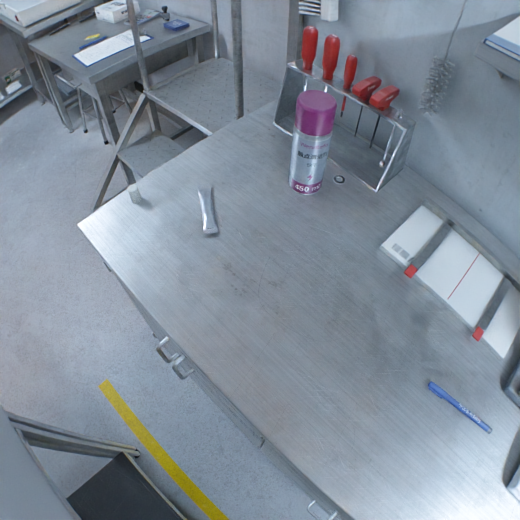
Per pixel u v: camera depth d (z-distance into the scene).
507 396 0.497
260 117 0.793
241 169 0.714
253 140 0.755
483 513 0.413
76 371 1.396
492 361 0.527
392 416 0.497
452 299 0.565
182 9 1.395
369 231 0.644
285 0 1.008
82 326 1.486
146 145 1.414
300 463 0.472
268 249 0.627
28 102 2.365
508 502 0.415
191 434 1.292
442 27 0.428
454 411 0.494
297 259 0.618
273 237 0.638
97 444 0.887
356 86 0.561
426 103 0.574
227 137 0.761
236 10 0.677
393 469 0.461
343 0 0.521
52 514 0.380
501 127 0.476
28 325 1.487
